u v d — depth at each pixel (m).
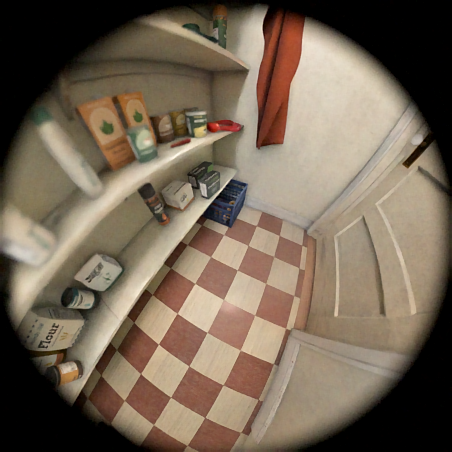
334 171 0.577
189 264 0.838
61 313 0.232
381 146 0.326
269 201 1.027
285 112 0.447
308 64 0.267
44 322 0.163
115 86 0.199
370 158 0.407
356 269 0.449
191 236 0.972
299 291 0.729
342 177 0.572
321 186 0.693
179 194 0.556
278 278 0.786
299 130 0.521
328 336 0.386
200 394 0.403
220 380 0.452
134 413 0.288
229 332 0.603
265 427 0.246
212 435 0.263
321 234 0.892
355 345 0.229
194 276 0.791
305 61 0.262
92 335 0.286
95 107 0.158
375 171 0.392
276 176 0.817
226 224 1.020
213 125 0.445
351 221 0.585
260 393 0.403
